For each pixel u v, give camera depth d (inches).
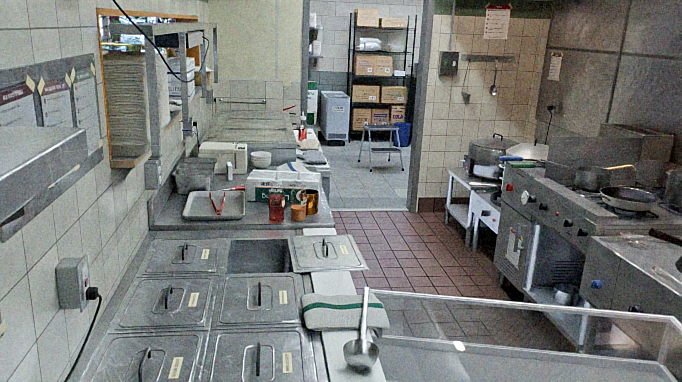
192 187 97.16
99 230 58.49
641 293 84.17
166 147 97.99
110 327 56.77
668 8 126.77
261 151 117.89
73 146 19.02
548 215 113.63
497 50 186.84
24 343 40.55
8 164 15.05
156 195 84.68
